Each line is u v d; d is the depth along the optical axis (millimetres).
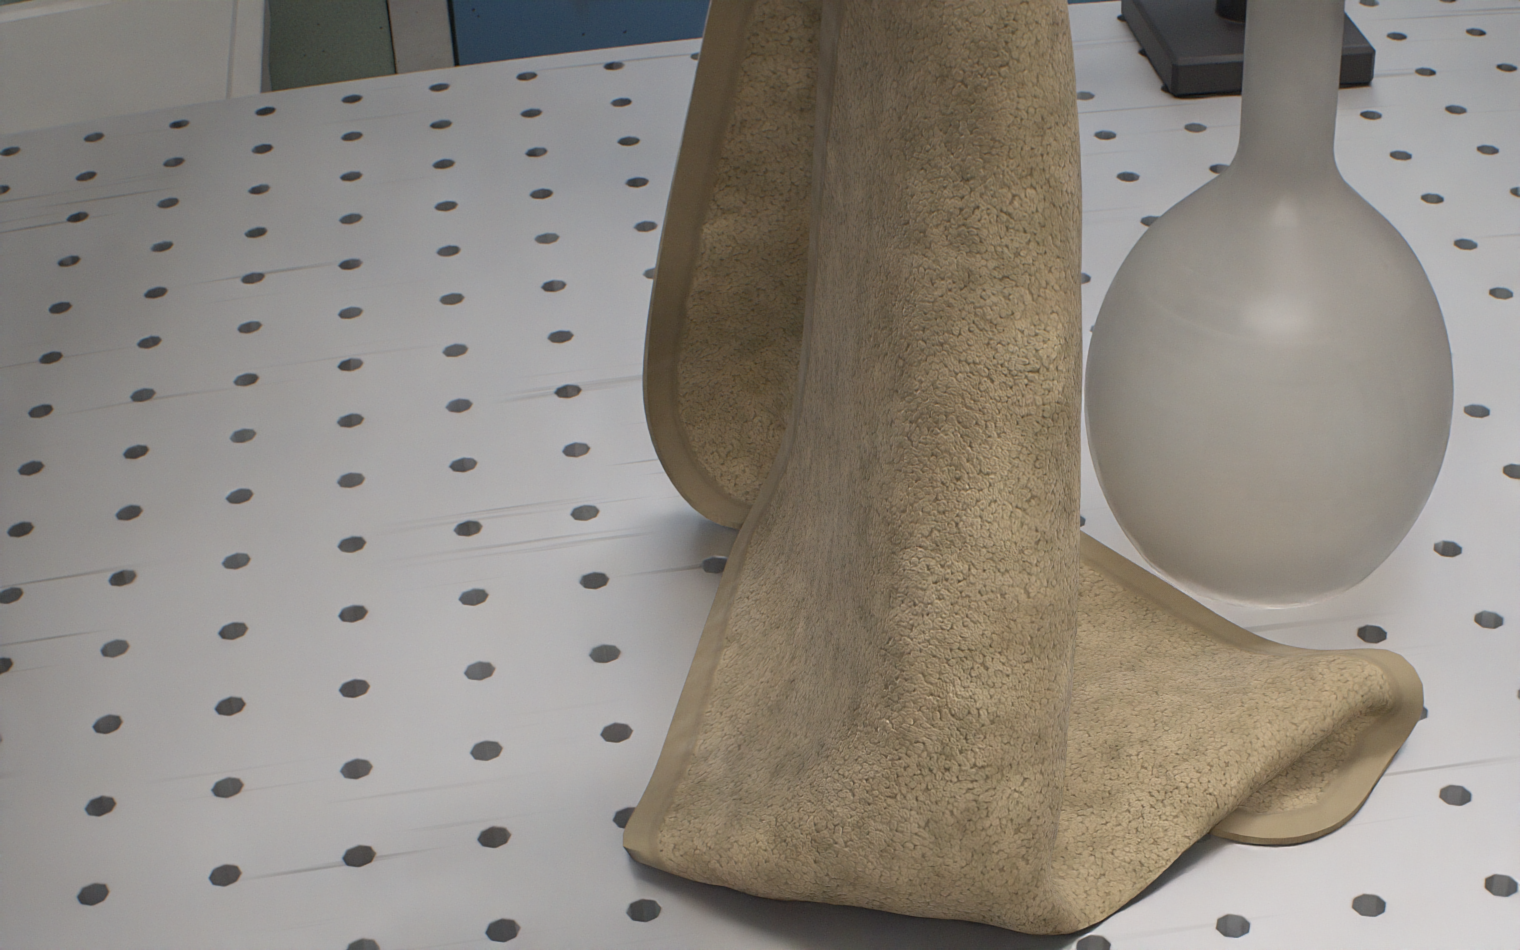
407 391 584
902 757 429
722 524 542
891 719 429
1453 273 625
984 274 409
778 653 485
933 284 414
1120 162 668
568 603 523
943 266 412
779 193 482
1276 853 468
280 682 504
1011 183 404
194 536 542
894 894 441
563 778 483
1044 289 410
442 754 488
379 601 524
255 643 514
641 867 464
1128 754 473
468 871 464
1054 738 434
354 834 471
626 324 605
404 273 626
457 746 490
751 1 442
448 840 470
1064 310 413
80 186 668
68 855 467
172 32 1417
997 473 416
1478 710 498
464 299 616
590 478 557
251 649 513
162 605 524
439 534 542
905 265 419
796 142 470
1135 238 636
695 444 541
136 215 654
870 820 434
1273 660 496
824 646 462
